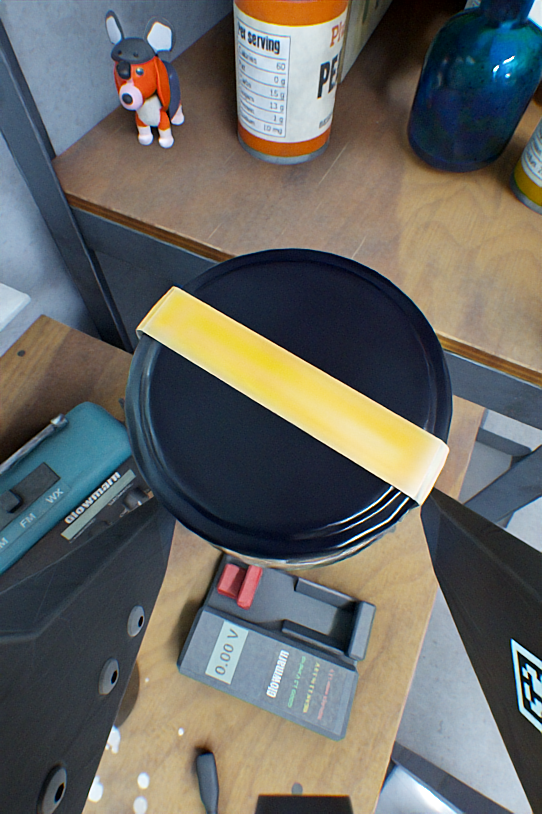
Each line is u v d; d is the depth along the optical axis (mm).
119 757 310
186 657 317
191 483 87
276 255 102
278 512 85
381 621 355
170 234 331
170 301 98
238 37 313
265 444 89
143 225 337
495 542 91
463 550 97
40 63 381
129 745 313
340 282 98
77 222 370
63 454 316
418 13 503
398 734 995
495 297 307
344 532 84
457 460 639
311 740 318
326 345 94
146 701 325
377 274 100
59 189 341
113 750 311
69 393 443
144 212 337
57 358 462
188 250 338
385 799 826
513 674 82
